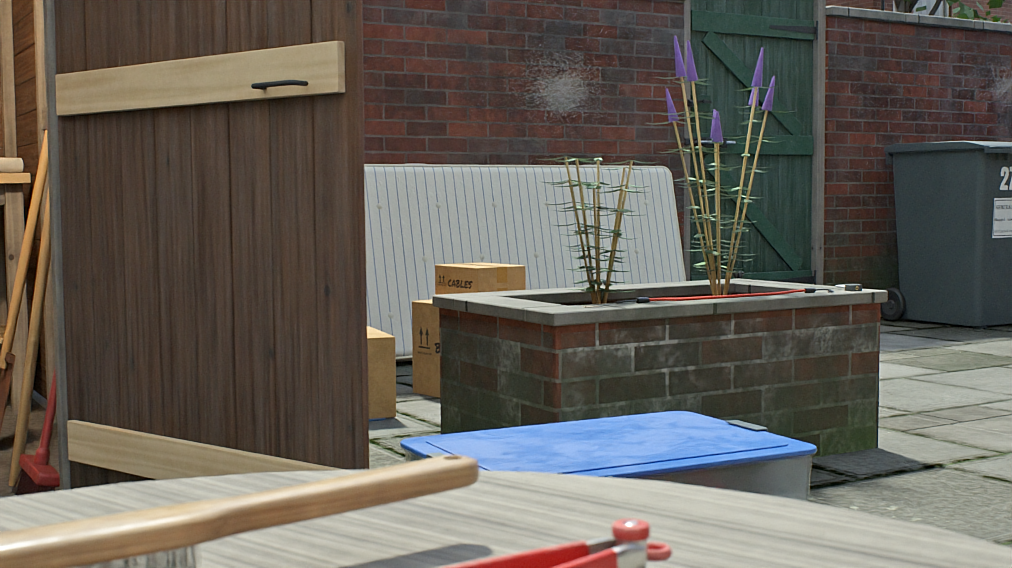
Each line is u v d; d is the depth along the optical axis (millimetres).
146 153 2541
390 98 5793
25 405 3266
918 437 3829
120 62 2577
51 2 2757
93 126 2650
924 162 7037
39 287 3268
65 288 2754
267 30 2296
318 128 2226
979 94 7878
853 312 3594
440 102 5927
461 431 3532
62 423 2824
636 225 6259
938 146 6910
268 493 536
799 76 7157
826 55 7200
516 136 6153
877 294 3619
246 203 2359
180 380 2519
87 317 2708
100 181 2646
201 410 2483
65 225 2738
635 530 502
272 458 2337
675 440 2028
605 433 2092
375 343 4193
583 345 3117
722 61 6836
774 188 7110
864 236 7427
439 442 2028
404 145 5844
